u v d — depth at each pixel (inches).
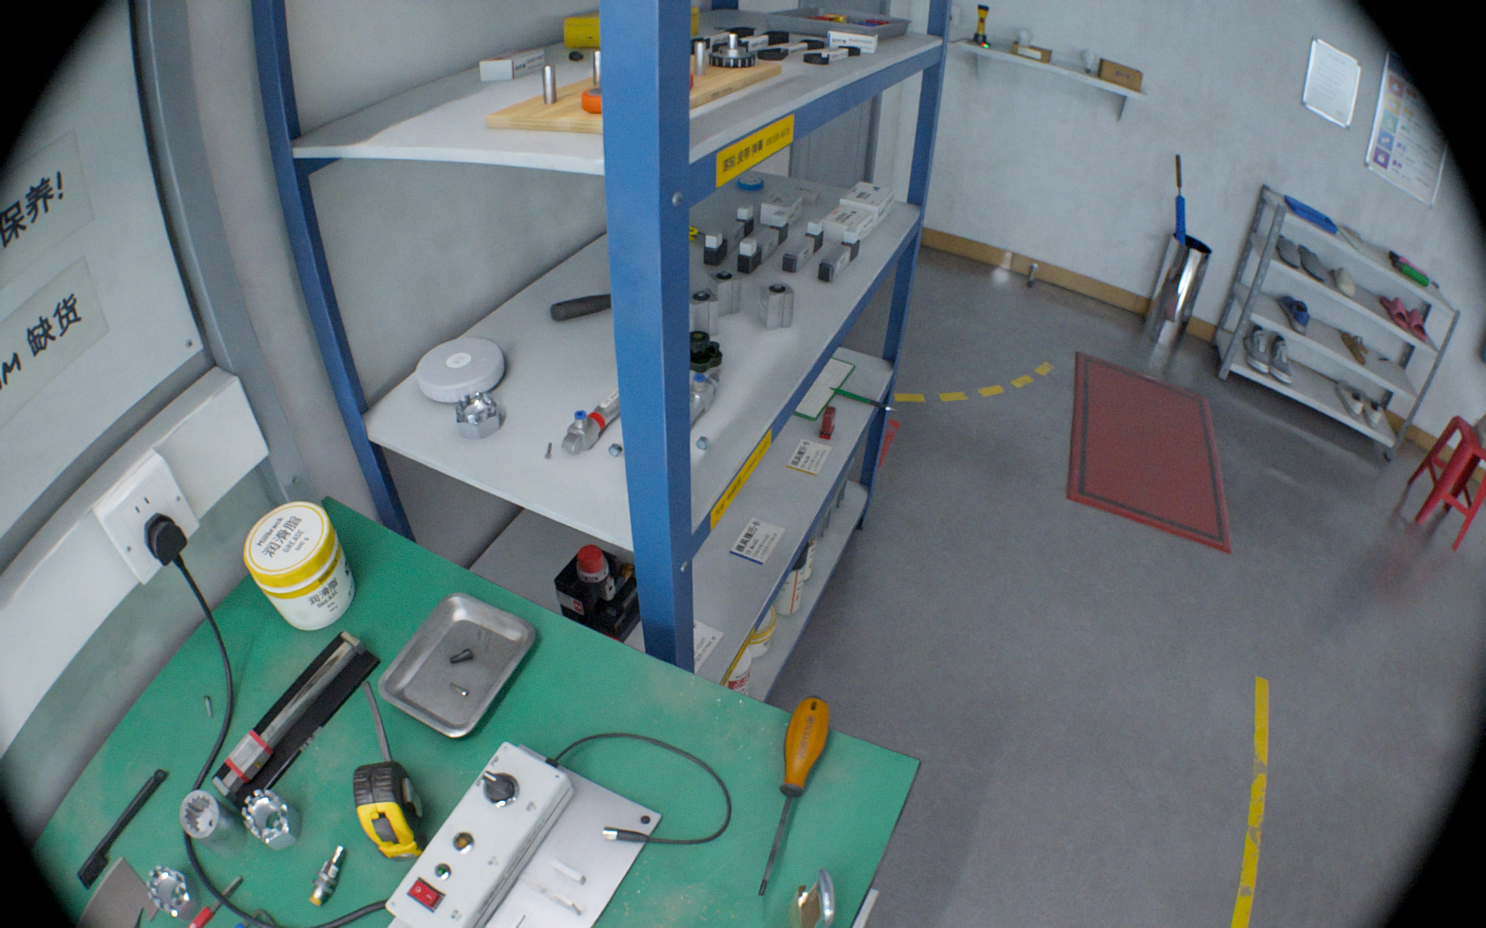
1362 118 67.46
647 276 18.41
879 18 40.70
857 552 72.55
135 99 14.22
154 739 20.49
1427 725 50.39
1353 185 76.05
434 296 35.02
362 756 21.79
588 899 18.77
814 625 65.97
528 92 23.58
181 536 19.19
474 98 23.51
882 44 35.42
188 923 15.36
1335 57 63.75
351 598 26.60
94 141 13.43
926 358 98.66
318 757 21.48
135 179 15.82
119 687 21.30
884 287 113.54
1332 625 63.55
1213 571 70.57
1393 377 83.05
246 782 19.65
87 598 17.20
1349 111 68.15
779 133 22.22
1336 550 72.63
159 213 17.43
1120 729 56.82
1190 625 65.12
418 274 33.31
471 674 24.61
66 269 14.41
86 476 18.50
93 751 19.70
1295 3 62.34
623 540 26.67
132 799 18.27
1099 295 116.18
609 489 28.55
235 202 21.58
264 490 28.14
